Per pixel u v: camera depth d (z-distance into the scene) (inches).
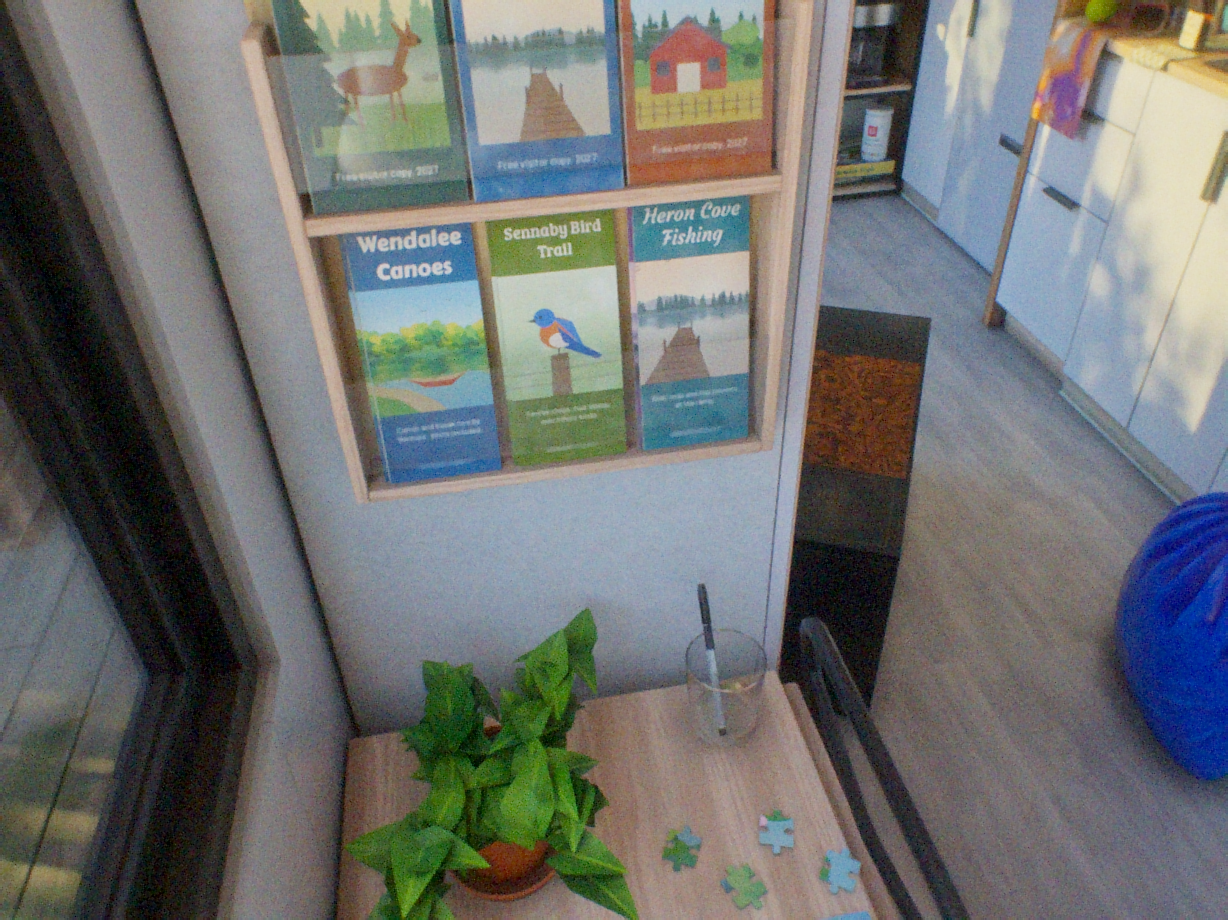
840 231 148.55
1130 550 88.95
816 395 79.78
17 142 18.85
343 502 33.75
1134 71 91.83
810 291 32.11
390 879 27.72
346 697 40.12
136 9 24.45
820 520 66.93
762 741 37.85
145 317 22.75
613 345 30.40
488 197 26.04
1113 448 101.56
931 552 89.45
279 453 32.11
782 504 37.62
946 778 70.11
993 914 62.11
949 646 80.17
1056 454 101.01
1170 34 94.04
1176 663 66.74
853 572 65.74
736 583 39.68
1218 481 87.74
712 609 40.36
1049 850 65.51
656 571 38.46
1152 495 95.19
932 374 114.42
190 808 24.37
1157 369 93.54
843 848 34.15
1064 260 105.64
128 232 21.55
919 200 153.68
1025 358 116.65
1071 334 106.04
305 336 29.78
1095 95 97.56
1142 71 90.81
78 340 21.38
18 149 18.92
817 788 36.11
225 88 25.29
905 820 29.96
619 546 37.31
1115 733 72.92
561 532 36.36
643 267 29.44
